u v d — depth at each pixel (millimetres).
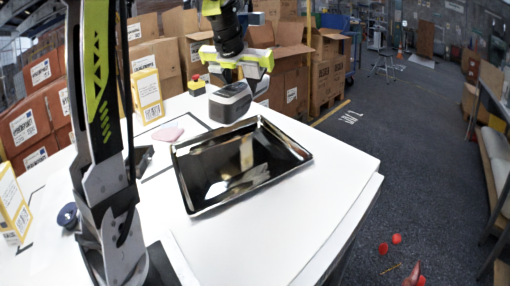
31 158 639
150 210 414
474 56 4881
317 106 2472
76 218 349
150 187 476
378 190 457
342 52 2899
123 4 147
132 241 192
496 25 4858
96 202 152
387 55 3535
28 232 274
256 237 364
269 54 405
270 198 443
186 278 277
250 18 448
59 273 234
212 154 579
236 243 355
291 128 685
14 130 517
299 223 384
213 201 440
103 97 152
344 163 521
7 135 477
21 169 584
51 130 734
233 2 368
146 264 205
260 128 693
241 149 593
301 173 503
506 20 4110
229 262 323
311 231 366
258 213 411
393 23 10139
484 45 5965
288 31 2170
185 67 1343
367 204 405
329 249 334
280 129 642
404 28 9484
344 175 484
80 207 160
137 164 506
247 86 496
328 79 2515
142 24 1437
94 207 147
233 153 579
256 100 1797
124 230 175
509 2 3529
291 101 2122
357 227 393
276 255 332
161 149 619
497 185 819
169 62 1210
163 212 412
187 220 397
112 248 164
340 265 692
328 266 308
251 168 522
